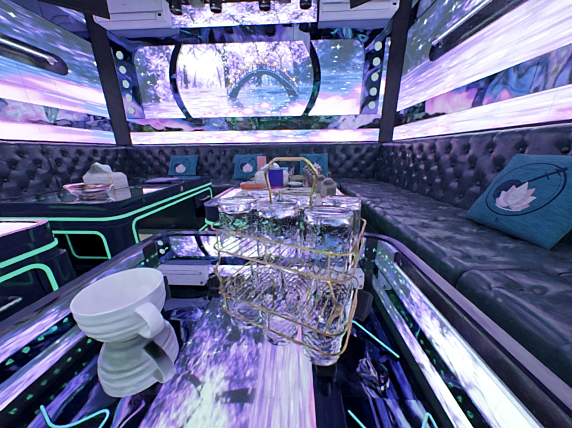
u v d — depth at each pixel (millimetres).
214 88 3035
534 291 630
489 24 1488
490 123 1493
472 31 1626
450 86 1880
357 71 2881
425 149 1985
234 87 3018
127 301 296
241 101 3071
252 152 3139
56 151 2271
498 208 1036
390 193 1998
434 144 1875
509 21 1364
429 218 1238
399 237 1123
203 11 2757
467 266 731
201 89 3048
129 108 3126
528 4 1253
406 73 2626
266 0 2401
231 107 3103
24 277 630
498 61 1437
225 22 2782
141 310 230
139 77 3040
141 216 1130
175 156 3130
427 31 2212
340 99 2998
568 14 1069
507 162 1212
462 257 791
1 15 1951
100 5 2090
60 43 2442
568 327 475
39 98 2244
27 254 633
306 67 2896
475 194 1403
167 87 3062
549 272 726
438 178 1794
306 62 2878
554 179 877
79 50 2657
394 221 1220
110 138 3110
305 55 2853
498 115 1435
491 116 1486
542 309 524
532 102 1229
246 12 2737
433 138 1907
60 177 2294
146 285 306
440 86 2009
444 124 1953
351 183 2604
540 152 1053
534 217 890
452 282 753
